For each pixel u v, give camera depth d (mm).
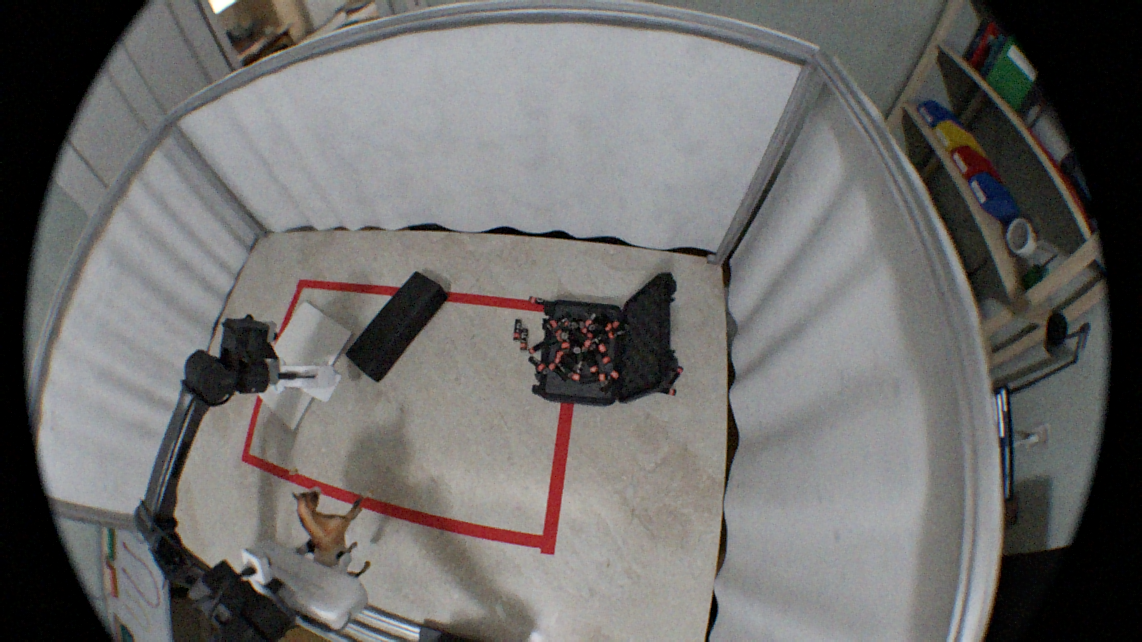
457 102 575
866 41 652
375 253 909
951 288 187
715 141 586
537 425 733
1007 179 551
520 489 684
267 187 793
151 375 589
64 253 409
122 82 349
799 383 493
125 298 481
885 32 586
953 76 568
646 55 457
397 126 629
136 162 417
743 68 437
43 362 209
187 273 699
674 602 589
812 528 372
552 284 857
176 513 607
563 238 1141
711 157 623
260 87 476
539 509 669
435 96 553
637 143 628
